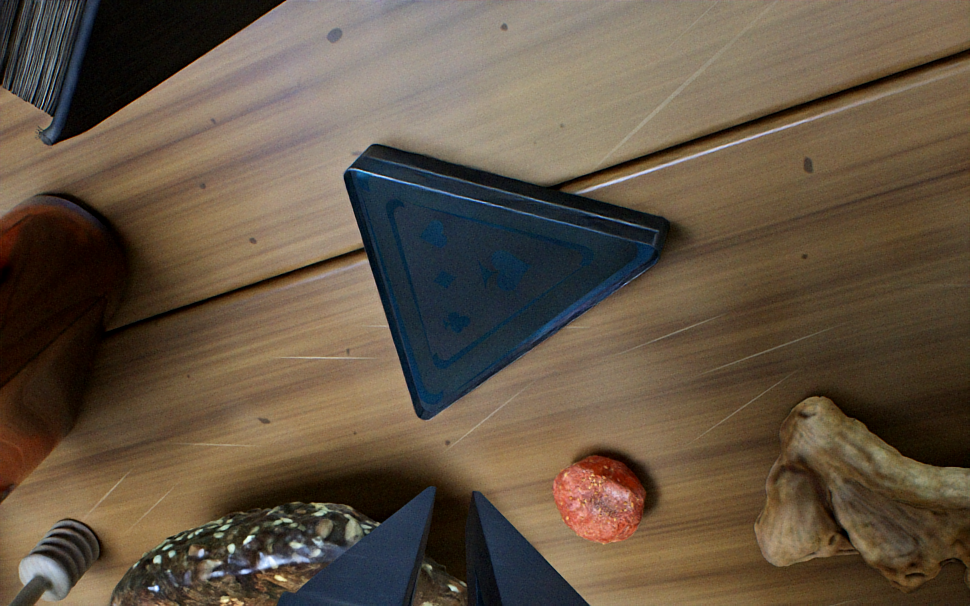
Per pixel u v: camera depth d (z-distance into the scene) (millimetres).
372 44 338
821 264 336
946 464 357
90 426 445
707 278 347
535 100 334
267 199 374
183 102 364
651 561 406
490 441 399
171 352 416
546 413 387
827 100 315
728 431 372
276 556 374
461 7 326
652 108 326
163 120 369
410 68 339
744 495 382
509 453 399
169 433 436
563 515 383
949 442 353
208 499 448
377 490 423
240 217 380
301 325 395
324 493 430
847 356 348
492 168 348
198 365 416
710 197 334
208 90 360
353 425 411
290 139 361
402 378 395
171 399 427
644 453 384
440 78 338
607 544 408
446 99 341
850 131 315
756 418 367
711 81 318
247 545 379
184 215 385
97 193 390
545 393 383
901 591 367
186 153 373
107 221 395
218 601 392
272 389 412
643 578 411
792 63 310
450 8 327
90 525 473
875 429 358
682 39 315
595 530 379
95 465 455
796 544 369
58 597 463
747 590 402
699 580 405
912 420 353
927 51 300
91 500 465
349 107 350
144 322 416
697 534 395
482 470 406
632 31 317
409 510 259
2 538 491
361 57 341
